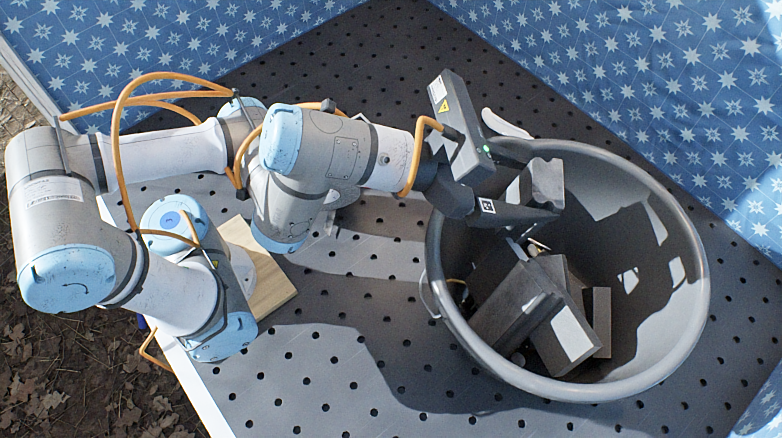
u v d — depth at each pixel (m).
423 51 1.095
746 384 0.693
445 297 0.529
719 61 0.687
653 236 0.620
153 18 0.871
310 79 1.057
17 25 0.716
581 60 0.913
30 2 0.707
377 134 0.445
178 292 0.496
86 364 1.605
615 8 0.786
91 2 0.774
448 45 1.104
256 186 0.484
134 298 0.447
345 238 0.847
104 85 0.897
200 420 1.506
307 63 1.084
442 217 0.585
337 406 0.700
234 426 0.688
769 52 0.616
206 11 0.935
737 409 0.671
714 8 0.647
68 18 0.766
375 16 1.167
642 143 0.904
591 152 0.631
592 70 0.905
